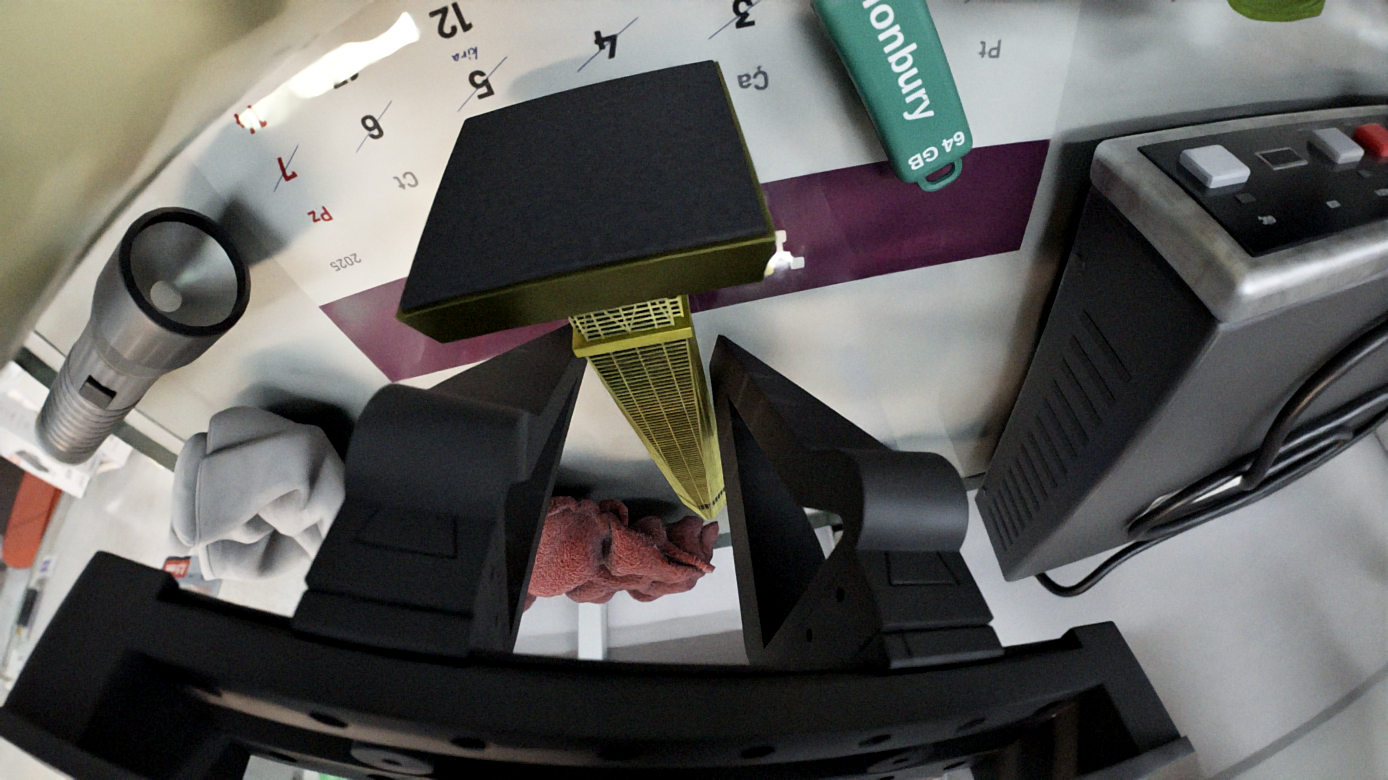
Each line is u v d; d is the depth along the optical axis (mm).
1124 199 91
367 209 110
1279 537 211
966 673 56
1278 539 211
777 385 108
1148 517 161
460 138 82
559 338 107
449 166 77
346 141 96
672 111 75
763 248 60
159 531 409
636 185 66
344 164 100
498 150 77
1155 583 230
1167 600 222
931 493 70
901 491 69
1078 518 153
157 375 92
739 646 282
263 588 324
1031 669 57
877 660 58
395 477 55
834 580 72
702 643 289
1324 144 71
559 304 65
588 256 59
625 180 67
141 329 74
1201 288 75
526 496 96
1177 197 79
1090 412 128
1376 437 208
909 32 75
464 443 57
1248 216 70
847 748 52
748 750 50
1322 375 90
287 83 82
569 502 197
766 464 114
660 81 81
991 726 58
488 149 78
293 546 168
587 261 59
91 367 84
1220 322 74
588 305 66
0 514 747
